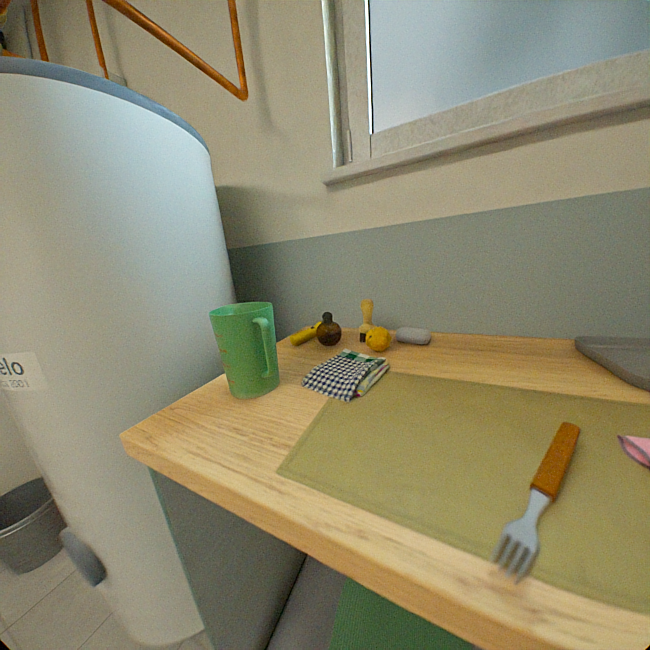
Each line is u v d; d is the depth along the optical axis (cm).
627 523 19.4
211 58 77.2
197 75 81.1
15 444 108.8
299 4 62.3
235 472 27.8
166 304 52.2
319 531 21.1
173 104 88.7
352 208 70.3
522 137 50.9
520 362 47.1
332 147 68.3
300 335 67.5
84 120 40.5
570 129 47.6
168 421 38.7
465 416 33.4
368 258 72.1
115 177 44.1
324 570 77.7
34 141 37.8
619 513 20.2
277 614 73.9
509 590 16.4
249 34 69.9
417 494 23.3
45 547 94.6
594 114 44.2
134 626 65.1
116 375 48.5
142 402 51.7
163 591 62.3
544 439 28.4
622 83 46.8
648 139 43.6
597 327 53.8
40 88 37.1
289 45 66.0
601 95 42.2
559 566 17.3
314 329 71.4
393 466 26.6
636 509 20.3
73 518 55.5
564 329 56.4
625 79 46.5
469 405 35.6
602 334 53.8
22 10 112.4
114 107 43.1
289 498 24.2
